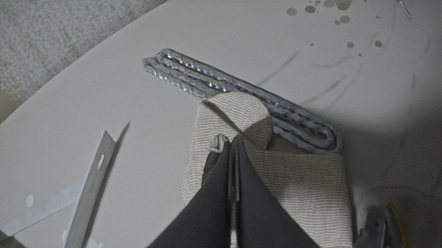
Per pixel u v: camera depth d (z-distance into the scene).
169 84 0.294
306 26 0.311
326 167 0.227
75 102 0.301
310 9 0.322
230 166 0.135
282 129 0.257
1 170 0.273
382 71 0.276
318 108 0.265
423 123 0.245
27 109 0.309
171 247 0.082
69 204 0.243
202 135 0.246
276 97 0.267
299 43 0.301
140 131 0.274
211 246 0.084
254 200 0.106
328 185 0.219
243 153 0.145
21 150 0.282
